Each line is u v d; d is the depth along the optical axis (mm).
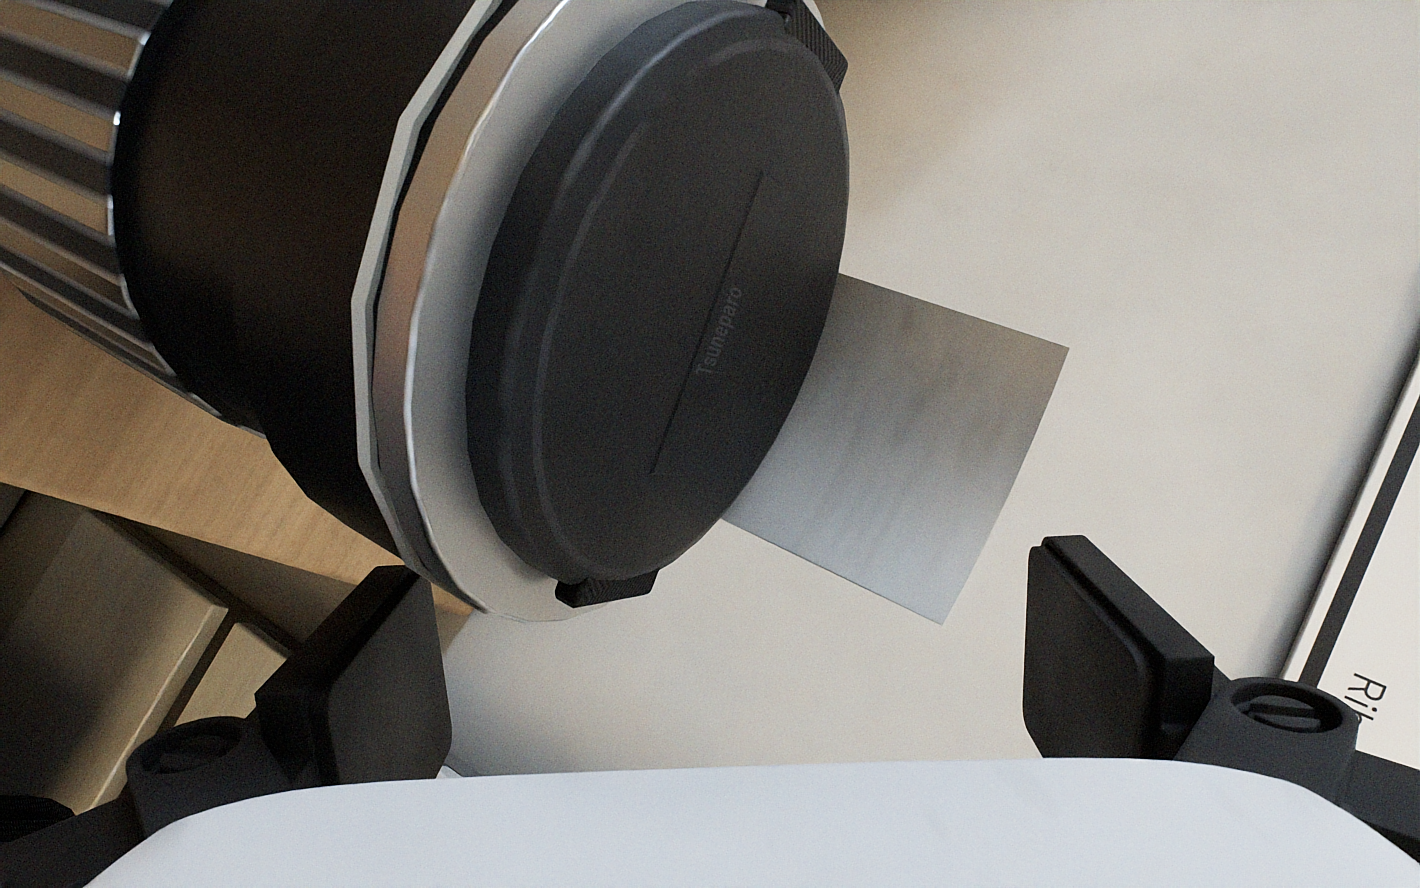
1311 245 273
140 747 96
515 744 307
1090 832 63
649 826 66
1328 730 90
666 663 299
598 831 66
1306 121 285
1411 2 285
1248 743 86
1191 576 257
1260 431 262
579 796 72
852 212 327
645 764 291
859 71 345
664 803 70
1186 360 275
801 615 289
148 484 202
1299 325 267
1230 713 91
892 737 269
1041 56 322
